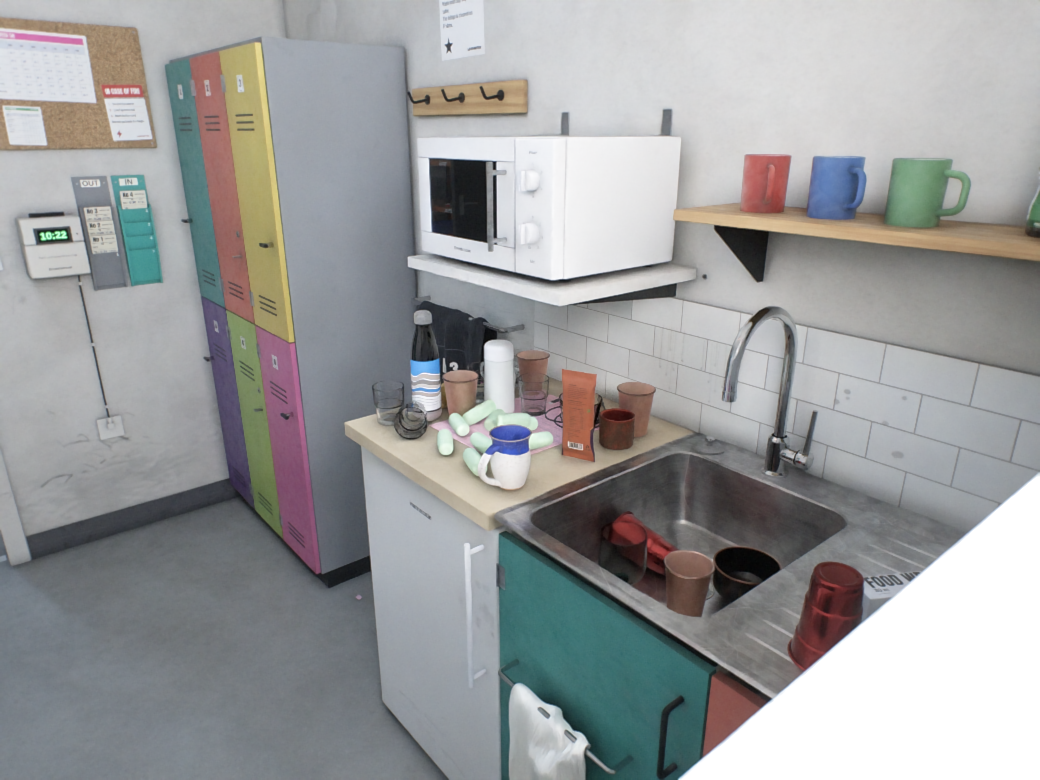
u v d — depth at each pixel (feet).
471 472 4.779
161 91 8.593
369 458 5.608
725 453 5.036
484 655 4.855
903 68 3.791
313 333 7.463
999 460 3.827
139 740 6.356
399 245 7.831
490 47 6.287
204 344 9.711
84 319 8.720
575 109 5.669
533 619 4.233
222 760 6.153
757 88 4.450
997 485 3.862
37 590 8.437
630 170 4.592
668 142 4.749
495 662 4.759
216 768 6.076
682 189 5.049
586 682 3.955
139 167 8.659
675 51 4.846
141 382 9.329
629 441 5.095
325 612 8.043
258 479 9.271
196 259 9.250
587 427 4.799
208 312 9.359
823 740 0.360
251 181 7.158
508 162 4.491
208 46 8.783
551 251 4.363
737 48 4.494
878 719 0.373
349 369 7.847
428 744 5.957
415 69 7.238
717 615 3.354
